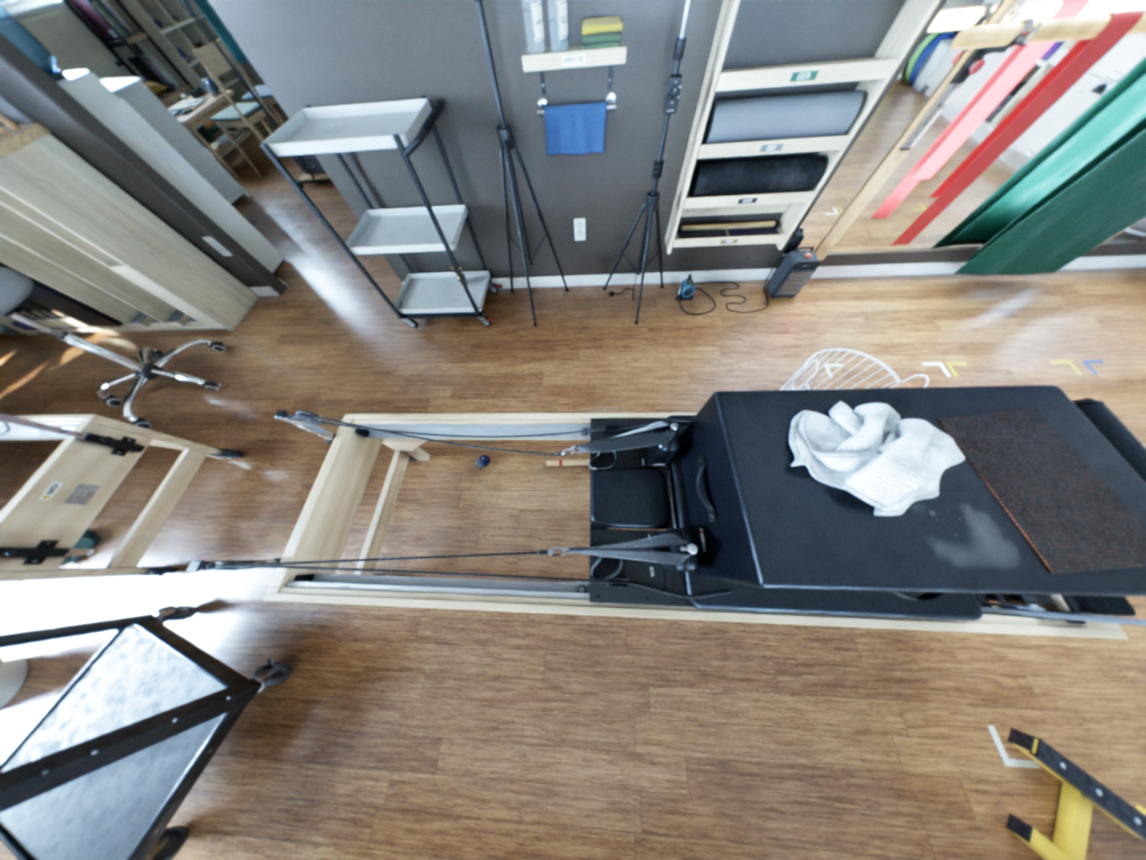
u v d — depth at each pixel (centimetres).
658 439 68.4
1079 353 145.3
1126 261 165.7
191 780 81.3
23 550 89.5
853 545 43.4
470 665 103.2
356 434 100.5
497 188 141.8
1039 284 167.4
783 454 50.5
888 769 85.8
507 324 179.1
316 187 278.2
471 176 137.5
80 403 171.1
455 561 119.1
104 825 76.7
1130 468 46.1
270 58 105.7
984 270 159.1
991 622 64.1
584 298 185.4
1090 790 78.1
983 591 40.3
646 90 110.5
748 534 45.8
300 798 90.6
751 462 50.3
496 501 129.4
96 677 91.8
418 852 84.1
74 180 132.2
